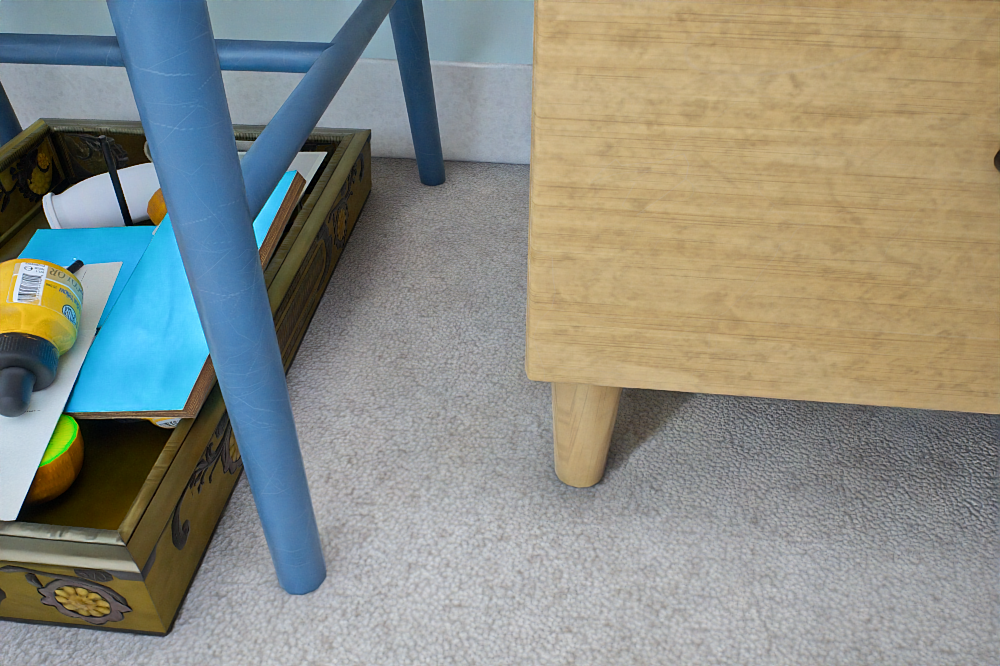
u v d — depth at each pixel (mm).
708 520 437
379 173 759
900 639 381
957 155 273
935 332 317
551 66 271
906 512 441
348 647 378
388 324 575
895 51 255
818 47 257
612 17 259
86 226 645
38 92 781
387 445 482
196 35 260
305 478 375
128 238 559
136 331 461
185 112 268
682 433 490
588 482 451
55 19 744
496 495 451
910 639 381
